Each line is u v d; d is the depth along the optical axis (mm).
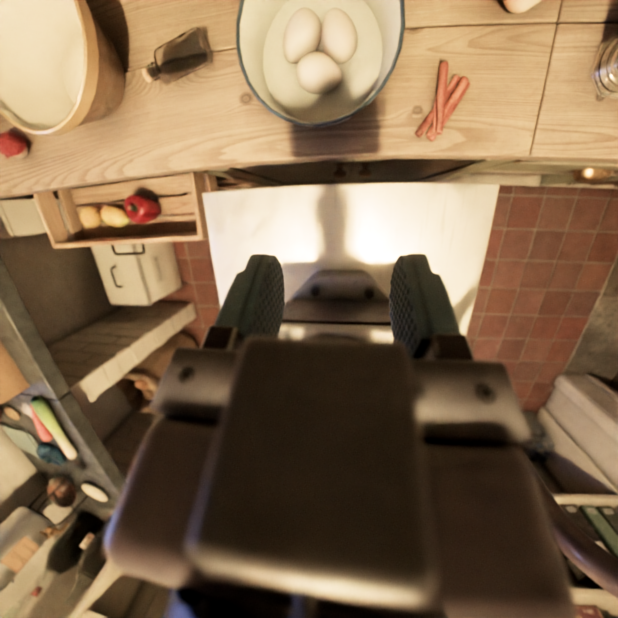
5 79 279
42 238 1017
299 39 251
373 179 959
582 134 276
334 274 452
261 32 270
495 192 386
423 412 54
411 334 84
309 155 339
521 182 946
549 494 203
